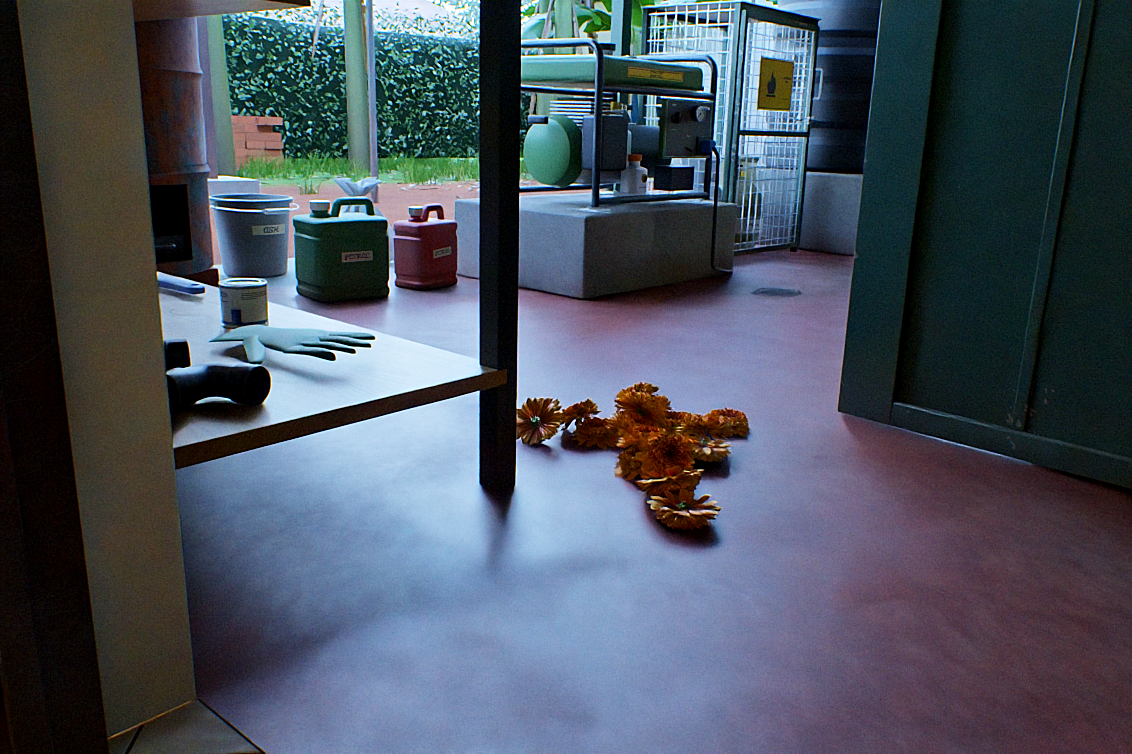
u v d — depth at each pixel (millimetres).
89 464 730
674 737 815
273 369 1250
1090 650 980
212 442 980
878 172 1620
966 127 1517
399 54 11443
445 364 1309
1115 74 1354
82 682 730
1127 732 845
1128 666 952
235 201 2878
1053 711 873
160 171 2459
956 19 1500
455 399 1772
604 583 1084
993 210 1508
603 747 799
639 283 2999
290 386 1175
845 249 4046
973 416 1588
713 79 3204
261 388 1114
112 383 731
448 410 1704
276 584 1053
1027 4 1422
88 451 728
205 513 1231
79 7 662
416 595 1041
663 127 3029
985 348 1555
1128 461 1413
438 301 2710
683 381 1958
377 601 1025
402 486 1346
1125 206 1373
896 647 972
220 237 2958
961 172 1535
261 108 10121
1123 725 855
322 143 10828
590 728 823
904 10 1541
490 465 1338
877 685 904
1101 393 1439
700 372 2035
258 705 838
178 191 2587
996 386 1552
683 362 2115
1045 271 1463
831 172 4094
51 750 709
